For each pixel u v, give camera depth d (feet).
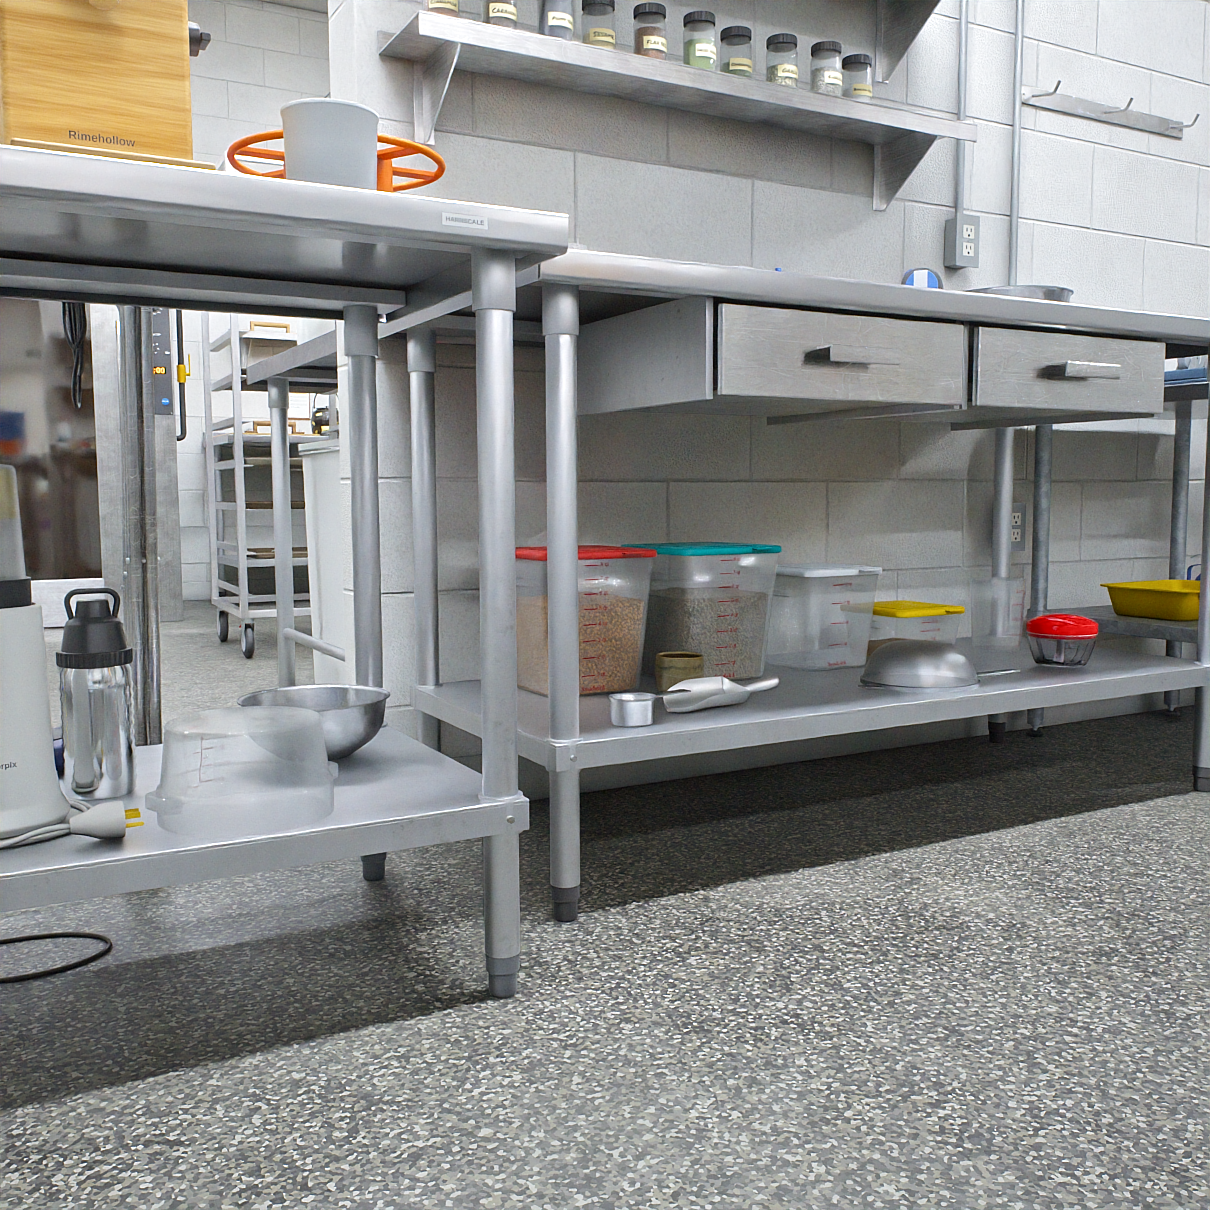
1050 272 9.250
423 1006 4.417
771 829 6.715
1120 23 9.407
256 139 4.345
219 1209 3.168
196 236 4.469
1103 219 9.495
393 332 6.358
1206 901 5.505
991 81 8.785
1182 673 7.217
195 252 4.764
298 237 4.495
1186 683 7.244
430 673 6.661
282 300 5.412
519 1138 3.510
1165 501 10.158
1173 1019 4.278
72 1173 3.339
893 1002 4.432
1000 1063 3.956
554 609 5.134
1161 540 10.174
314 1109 3.681
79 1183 3.291
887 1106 3.682
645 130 7.400
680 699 6.021
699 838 6.547
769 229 7.919
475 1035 4.178
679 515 7.755
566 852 5.227
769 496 8.099
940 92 8.552
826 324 5.586
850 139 8.160
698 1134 3.527
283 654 9.377
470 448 7.001
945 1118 3.610
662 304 5.649
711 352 5.362
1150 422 9.978
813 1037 4.151
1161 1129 3.542
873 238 8.360
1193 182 9.997
